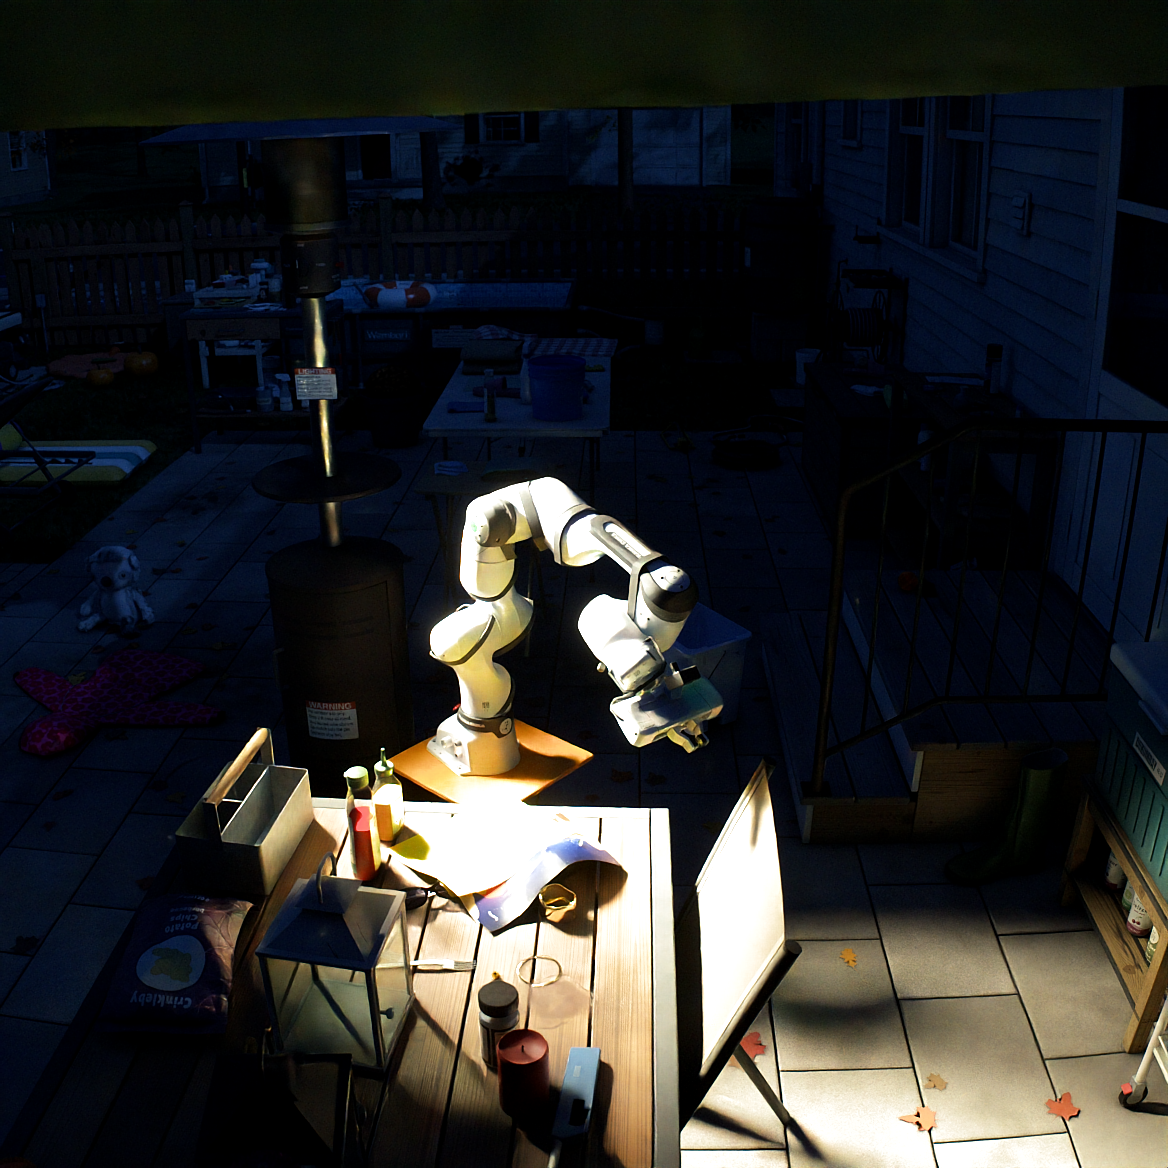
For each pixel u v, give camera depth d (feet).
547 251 31.022
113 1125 4.484
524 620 7.969
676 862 9.953
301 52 1.839
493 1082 4.787
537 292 30.870
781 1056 7.686
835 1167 6.685
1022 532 13.444
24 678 13.275
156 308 32.453
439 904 5.997
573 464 21.188
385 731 10.421
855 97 2.106
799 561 16.512
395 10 1.709
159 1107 4.603
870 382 18.200
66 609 15.370
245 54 1.837
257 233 31.468
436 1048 4.991
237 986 5.375
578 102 2.092
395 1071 4.853
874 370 18.997
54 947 8.846
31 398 18.622
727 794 10.946
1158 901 7.118
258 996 5.311
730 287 30.941
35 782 11.240
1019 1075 7.272
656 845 6.457
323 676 10.049
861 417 16.635
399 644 10.368
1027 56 1.942
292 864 6.337
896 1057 7.577
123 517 18.932
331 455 9.912
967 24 1.808
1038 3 1.738
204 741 12.056
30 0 1.614
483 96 2.049
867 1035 7.814
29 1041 7.802
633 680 6.118
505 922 5.823
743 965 5.031
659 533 17.725
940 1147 6.747
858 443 16.802
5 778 11.295
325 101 2.048
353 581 9.827
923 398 14.580
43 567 16.847
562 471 20.801
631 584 6.370
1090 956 8.367
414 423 22.373
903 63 1.957
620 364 29.130
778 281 28.076
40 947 8.845
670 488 19.758
